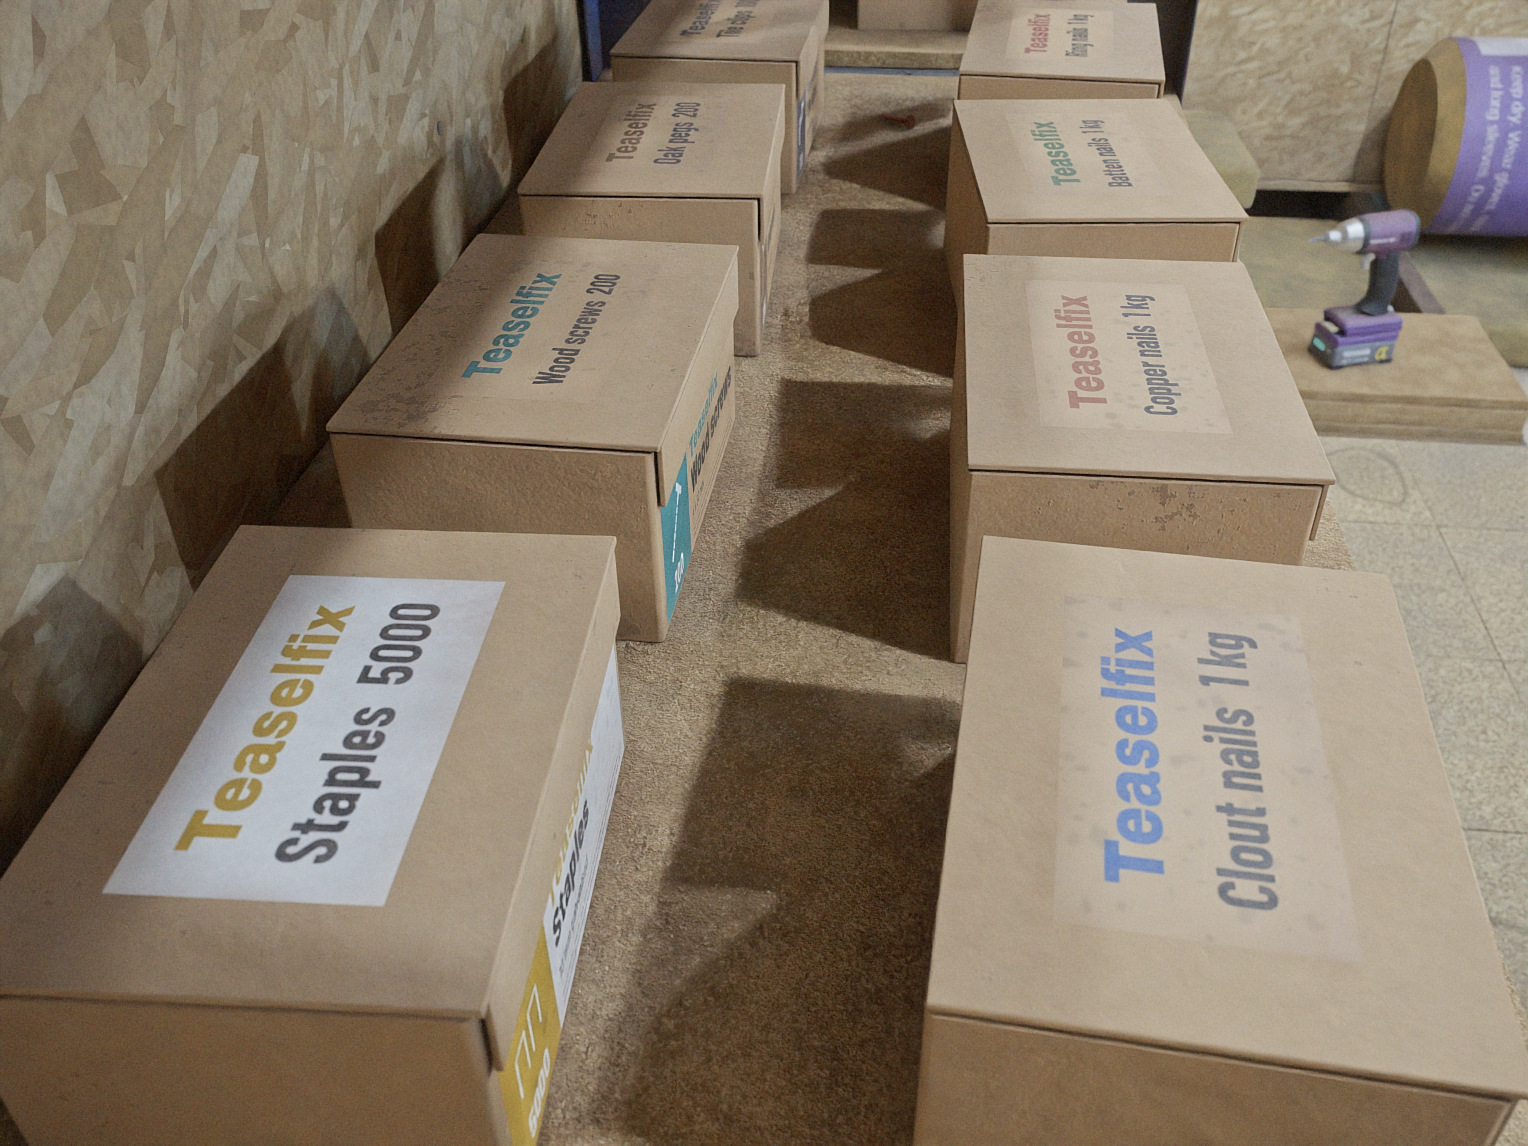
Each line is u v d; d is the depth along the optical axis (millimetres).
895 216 740
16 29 368
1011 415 415
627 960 345
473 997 247
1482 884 1520
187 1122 272
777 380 592
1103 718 305
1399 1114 239
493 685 316
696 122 638
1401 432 2296
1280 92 3154
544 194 571
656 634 445
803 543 492
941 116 875
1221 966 251
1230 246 547
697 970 342
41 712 397
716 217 572
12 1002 252
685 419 440
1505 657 1834
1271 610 336
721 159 598
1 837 383
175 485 461
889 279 675
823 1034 327
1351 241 2216
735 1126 308
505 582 349
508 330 464
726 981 340
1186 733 301
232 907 264
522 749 299
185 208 456
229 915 263
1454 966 250
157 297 443
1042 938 256
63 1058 262
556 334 461
